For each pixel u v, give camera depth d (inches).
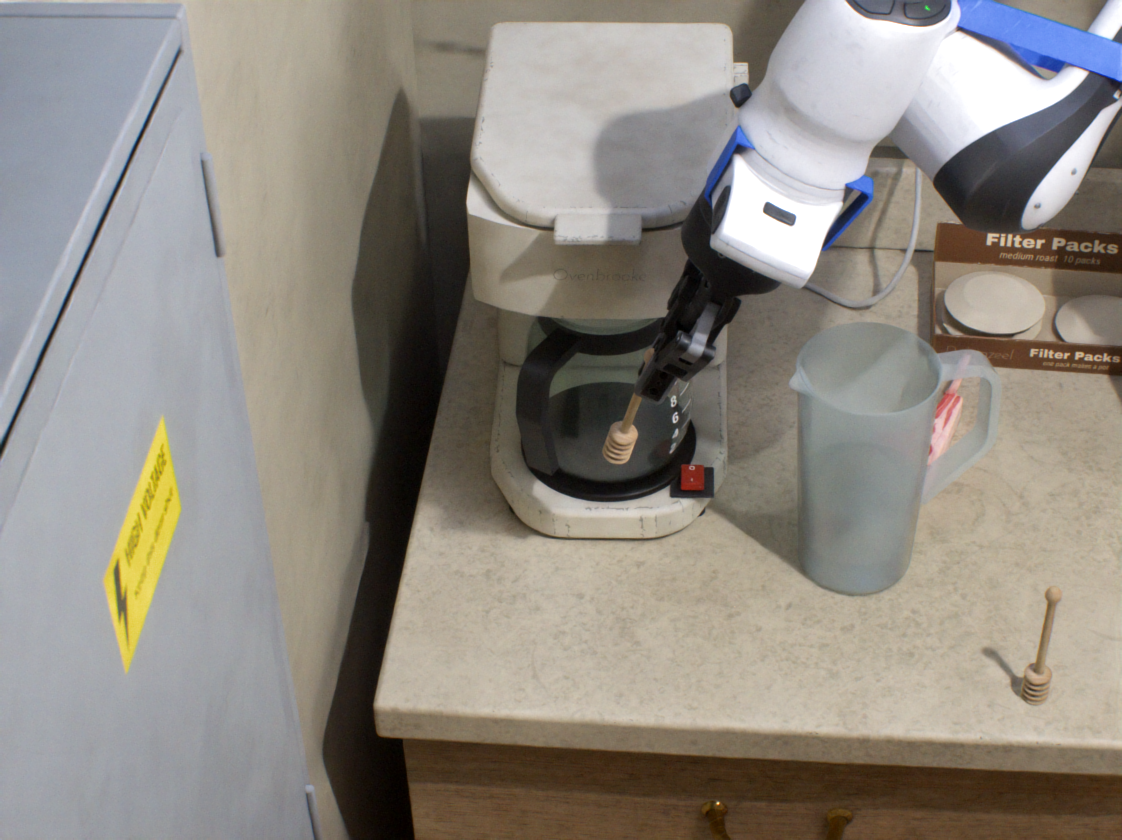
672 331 56.18
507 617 64.11
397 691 61.98
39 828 27.41
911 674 61.89
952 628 63.21
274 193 55.59
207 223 34.78
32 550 26.83
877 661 62.32
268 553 40.37
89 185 29.19
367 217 68.48
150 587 32.17
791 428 70.20
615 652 62.91
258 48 53.05
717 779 63.72
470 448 69.89
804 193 51.73
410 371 78.08
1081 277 74.32
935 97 51.64
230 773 37.66
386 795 76.74
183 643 34.24
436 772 64.83
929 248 77.11
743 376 72.26
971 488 67.77
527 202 58.62
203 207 34.48
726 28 65.37
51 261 27.89
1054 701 60.89
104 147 29.90
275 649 41.10
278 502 57.71
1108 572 64.74
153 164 31.55
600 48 64.62
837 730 60.42
